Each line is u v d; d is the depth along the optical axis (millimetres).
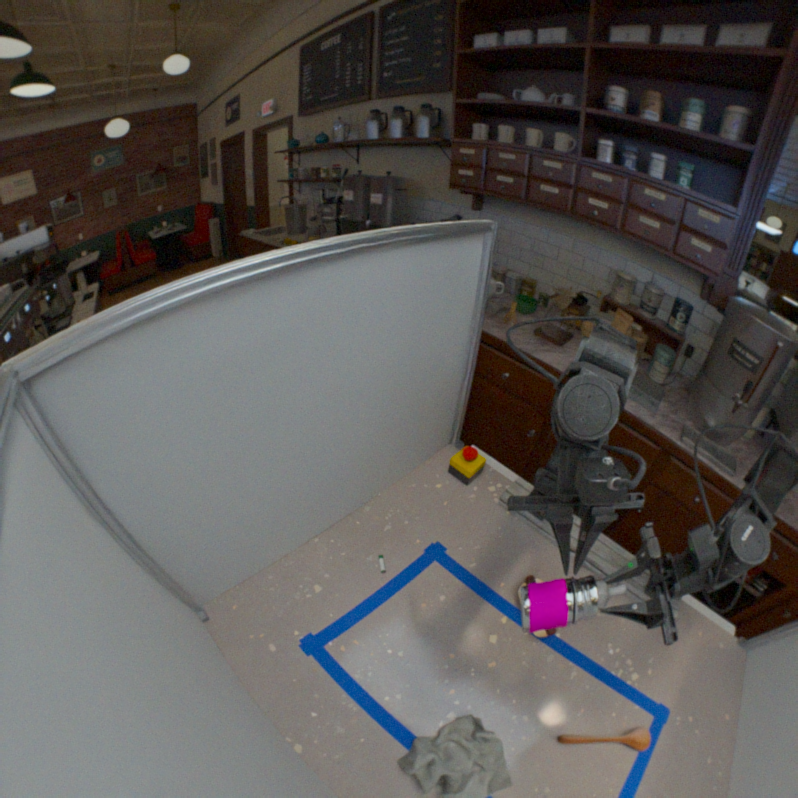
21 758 51
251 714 360
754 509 275
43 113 2458
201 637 460
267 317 421
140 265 4665
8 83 1503
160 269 5384
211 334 375
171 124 4267
